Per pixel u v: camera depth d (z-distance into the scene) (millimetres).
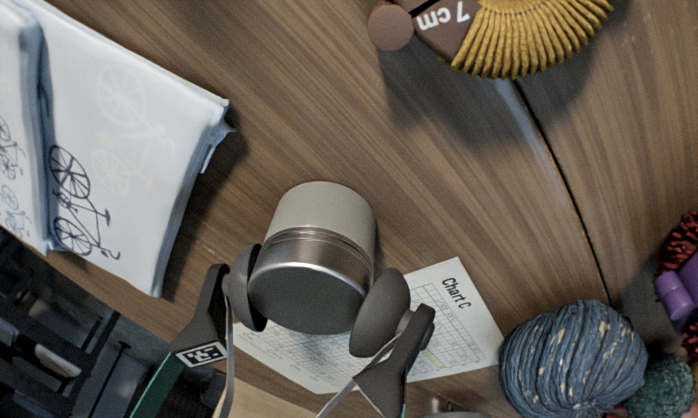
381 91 120
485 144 128
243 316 130
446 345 234
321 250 118
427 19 84
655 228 143
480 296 192
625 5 84
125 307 267
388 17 85
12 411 1647
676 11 80
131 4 104
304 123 132
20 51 100
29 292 2153
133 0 103
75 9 105
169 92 116
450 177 141
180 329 275
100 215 173
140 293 244
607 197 136
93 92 117
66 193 169
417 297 197
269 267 116
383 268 184
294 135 136
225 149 144
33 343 1397
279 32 109
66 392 2038
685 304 107
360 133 132
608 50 95
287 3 102
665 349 230
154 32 111
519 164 132
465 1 79
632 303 186
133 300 254
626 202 136
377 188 149
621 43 93
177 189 146
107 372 2383
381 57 112
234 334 261
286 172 149
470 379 277
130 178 146
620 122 112
